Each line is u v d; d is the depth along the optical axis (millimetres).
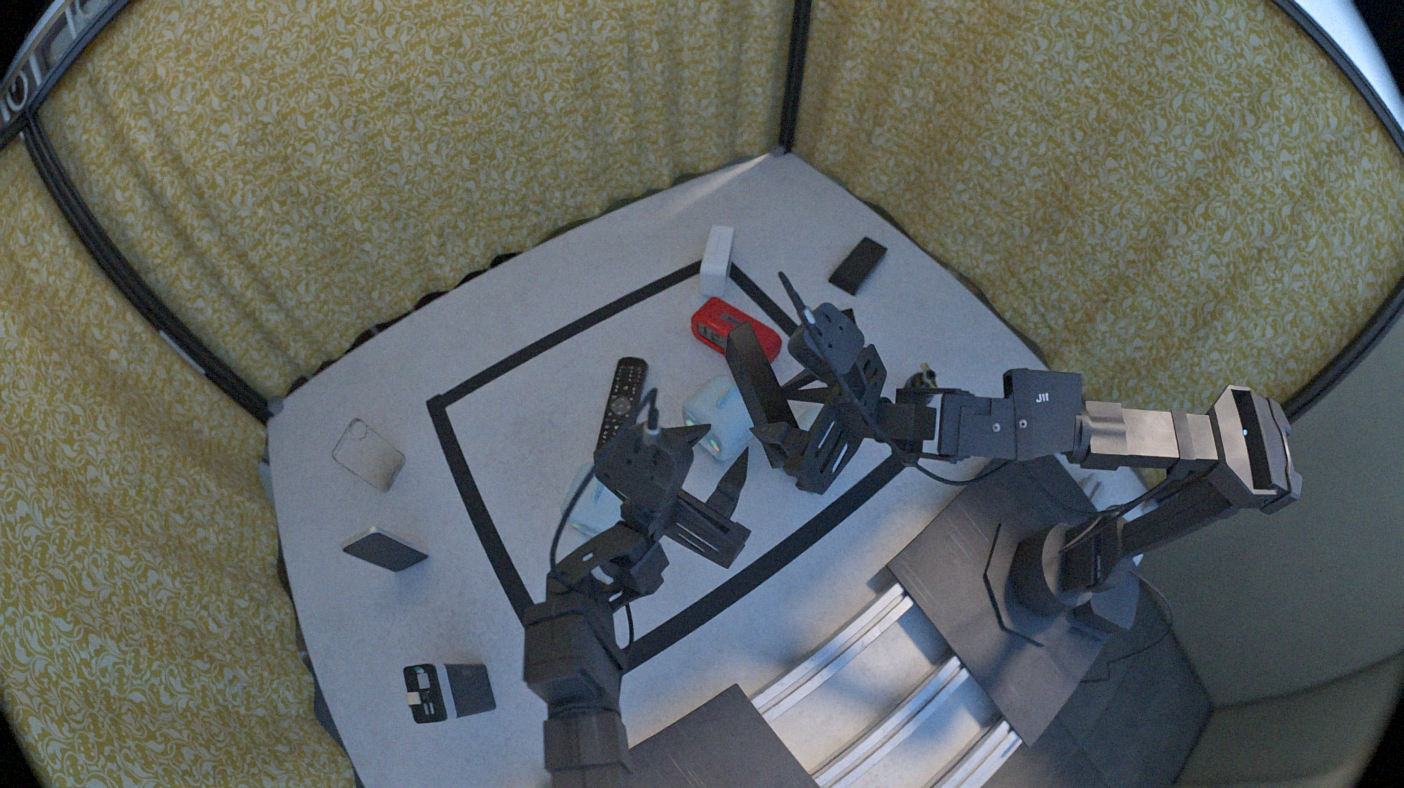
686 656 561
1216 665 907
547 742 211
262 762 276
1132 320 582
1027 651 495
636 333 824
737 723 477
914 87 742
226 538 472
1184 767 783
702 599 600
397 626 558
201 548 404
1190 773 718
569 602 269
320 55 406
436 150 658
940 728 490
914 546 586
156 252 374
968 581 556
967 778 417
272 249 562
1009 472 636
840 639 533
